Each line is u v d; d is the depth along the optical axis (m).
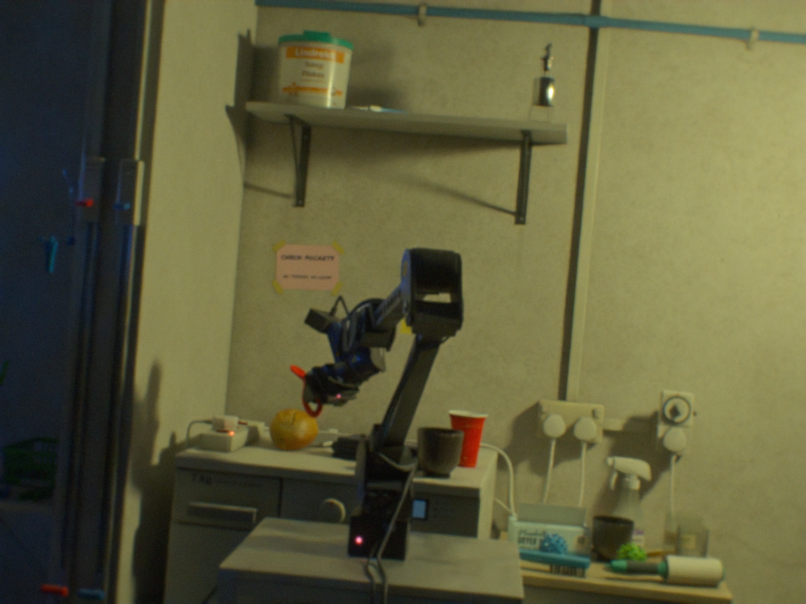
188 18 2.614
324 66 2.945
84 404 2.484
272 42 3.157
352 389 2.549
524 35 3.081
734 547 3.029
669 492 2.950
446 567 2.178
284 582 2.044
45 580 3.241
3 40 3.243
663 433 2.964
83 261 2.476
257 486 2.558
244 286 3.171
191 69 2.664
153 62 2.473
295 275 3.154
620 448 3.060
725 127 3.024
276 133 3.158
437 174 3.109
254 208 3.166
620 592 2.617
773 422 3.016
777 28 3.007
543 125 2.839
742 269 3.022
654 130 3.044
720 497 3.032
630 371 3.056
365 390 3.136
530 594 2.647
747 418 3.023
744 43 3.017
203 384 2.962
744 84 3.018
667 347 3.045
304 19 3.147
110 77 2.484
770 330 3.015
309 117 2.965
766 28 3.011
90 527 2.497
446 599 2.027
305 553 2.194
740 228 3.022
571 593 2.637
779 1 3.006
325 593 2.040
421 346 2.036
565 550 2.757
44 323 3.236
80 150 3.220
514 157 3.086
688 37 3.033
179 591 2.584
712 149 3.028
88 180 2.460
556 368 3.078
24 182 3.239
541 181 3.078
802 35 2.960
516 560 2.280
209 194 2.876
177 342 2.732
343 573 2.072
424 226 3.114
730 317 3.026
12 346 3.247
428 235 3.113
